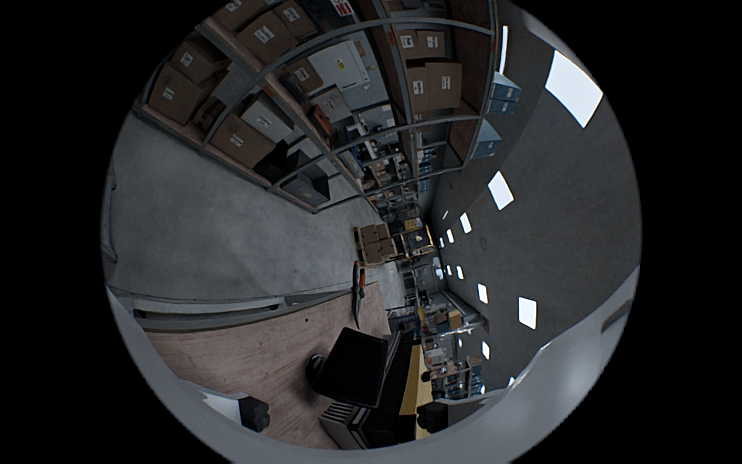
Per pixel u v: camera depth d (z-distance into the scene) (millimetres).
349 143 901
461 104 826
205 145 388
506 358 1642
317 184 1765
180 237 309
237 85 522
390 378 229
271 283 929
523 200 1425
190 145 308
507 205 1900
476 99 610
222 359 54
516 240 1817
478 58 266
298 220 1492
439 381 4885
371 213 5506
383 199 6527
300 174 1528
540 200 1042
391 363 295
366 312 469
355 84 1415
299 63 393
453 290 7946
